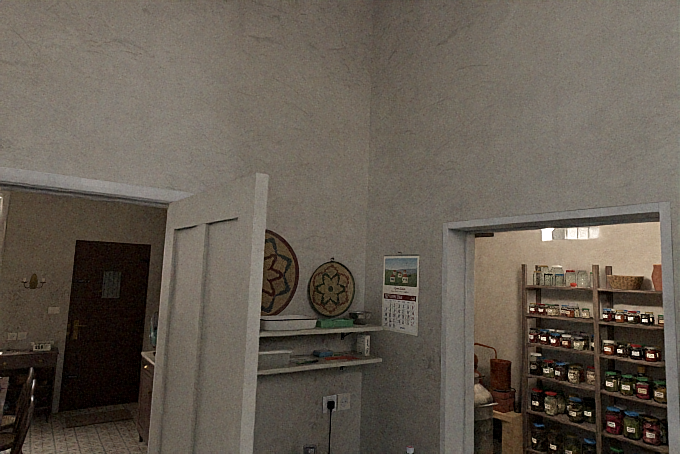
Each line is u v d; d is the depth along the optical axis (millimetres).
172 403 1672
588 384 4194
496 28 1940
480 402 2309
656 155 1389
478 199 1932
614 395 3878
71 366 5554
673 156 1352
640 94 1443
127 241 6021
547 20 1742
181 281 1727
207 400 1408
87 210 5768
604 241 4377
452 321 2038
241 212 1306
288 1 2356
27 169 1641
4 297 5210
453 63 2128
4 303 5206
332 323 2158
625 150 1464
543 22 1755
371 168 2576
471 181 1973
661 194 1368
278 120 2272
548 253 4838
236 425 1198
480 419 2292
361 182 2563
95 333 5731
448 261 2050
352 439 2406
